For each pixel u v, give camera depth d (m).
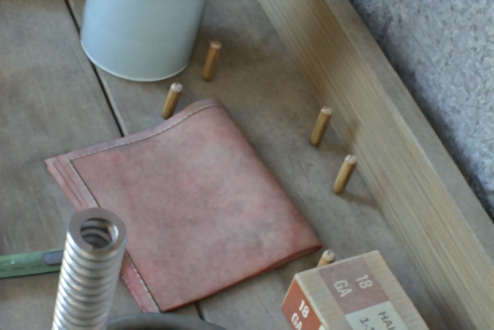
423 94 0.709
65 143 0.684
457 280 0.636
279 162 0.715
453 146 0.687
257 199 0.670
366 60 0.696
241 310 0.629
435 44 0.687
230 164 0.684
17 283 0.605
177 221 0.655
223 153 0.688
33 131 0.684
